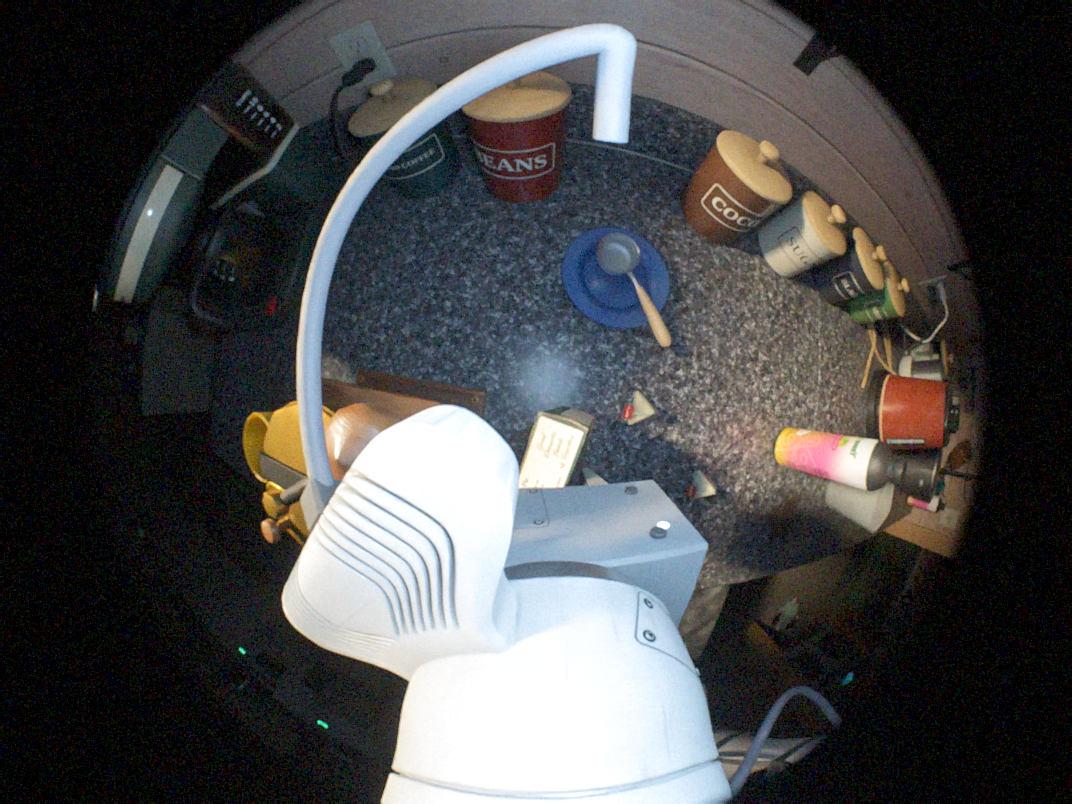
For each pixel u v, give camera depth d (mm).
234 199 171
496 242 306
